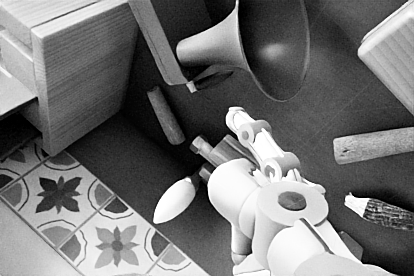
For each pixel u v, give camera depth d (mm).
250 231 93
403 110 281
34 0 309
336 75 297
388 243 371
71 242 408
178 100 435
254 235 94
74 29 312
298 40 283
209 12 334
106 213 441
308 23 285
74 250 404
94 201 445
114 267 407
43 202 425
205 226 478
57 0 318
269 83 258
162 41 299
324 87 310
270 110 360
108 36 362
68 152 473
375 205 336
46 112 366
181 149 492
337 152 317
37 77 331
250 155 406
